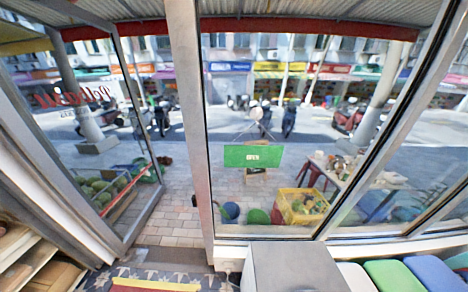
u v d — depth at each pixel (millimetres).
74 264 987
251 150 486
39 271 805
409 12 1184
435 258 683
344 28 1487
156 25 1560
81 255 903
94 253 957
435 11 1090
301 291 417
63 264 859
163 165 2319
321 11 1347
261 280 475
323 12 1374
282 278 478
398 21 1346
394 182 1065
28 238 637
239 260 878
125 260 1127
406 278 619
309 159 1524
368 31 1480
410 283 597
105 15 1405
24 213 623
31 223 648
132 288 952
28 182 608
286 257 543
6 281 578
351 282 639
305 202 1267
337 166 1310
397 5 1137
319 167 1351
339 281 456
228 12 1447
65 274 833
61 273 811
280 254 554
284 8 1337
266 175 2115
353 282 638
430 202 1240
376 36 1498
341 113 4279
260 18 1492
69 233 797
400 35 1466
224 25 1542
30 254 737
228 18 1506
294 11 1384
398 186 1052
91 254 935
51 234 735
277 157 498
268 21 1503
